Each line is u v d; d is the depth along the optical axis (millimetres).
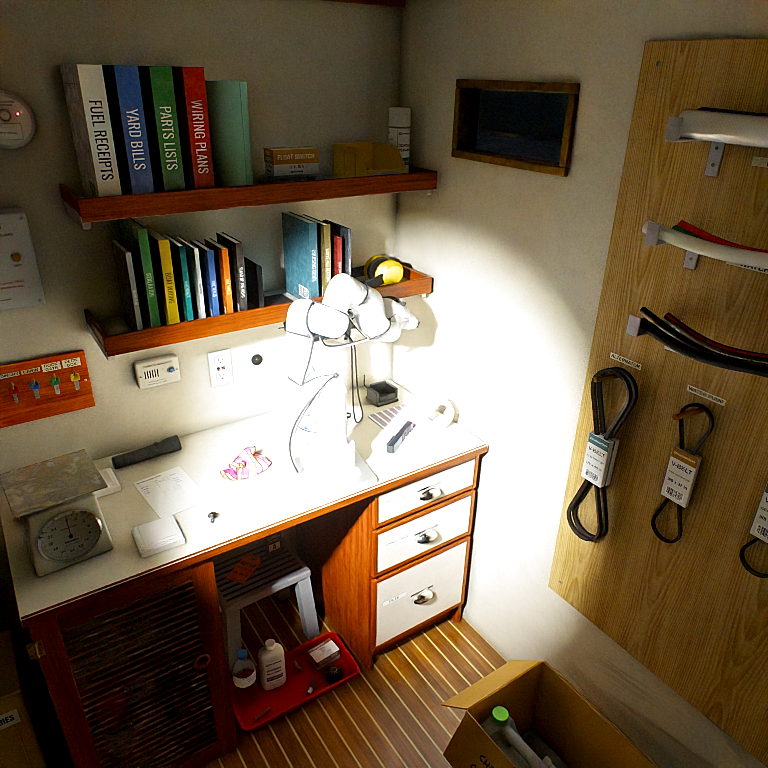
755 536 1278
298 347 1664
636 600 1585
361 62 1822
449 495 1964
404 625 2100
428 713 1973
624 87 1305
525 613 2007
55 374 1659
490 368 1873
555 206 1530
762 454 1226
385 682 2071
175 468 1793
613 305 1438
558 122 2126
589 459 1552
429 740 1892
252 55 1646
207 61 1591
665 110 1229
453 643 2220
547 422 1725
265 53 1662
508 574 2035
